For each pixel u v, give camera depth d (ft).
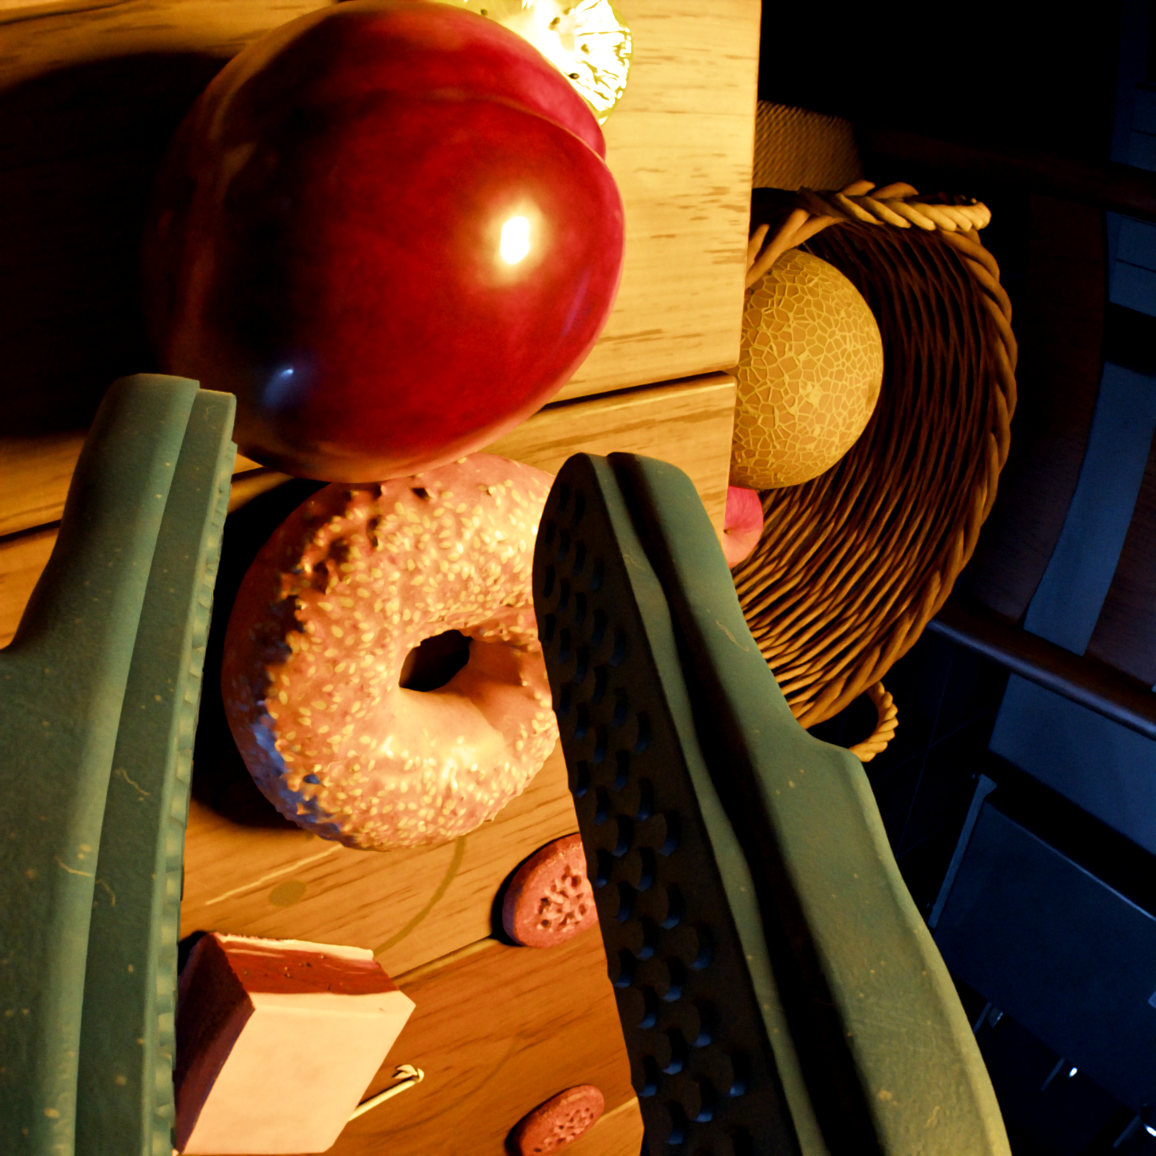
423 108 0.329
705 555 0.262
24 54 0.391
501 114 0.344
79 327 0.475
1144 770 6.218
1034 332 2.087
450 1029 0.926
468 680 0.698
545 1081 1.083
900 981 0.170
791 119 2.014
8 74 0.391
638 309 0.691
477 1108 1.027
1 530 0.493
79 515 0.201
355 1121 0.909
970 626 2.349
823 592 2.160
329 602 0.550
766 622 2.142
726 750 0.207
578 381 0.688
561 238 0.371
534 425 0.683
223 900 0.693
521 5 0.507
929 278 1.822
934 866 8.354
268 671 0.555
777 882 0.182
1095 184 1.752
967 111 4.500
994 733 7.367
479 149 0.337
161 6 0.421
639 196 0.650
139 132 0.448
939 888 8.724
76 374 0.485
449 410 0.383
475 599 0.603
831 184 2.159
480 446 0.436
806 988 0.165
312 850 0.725
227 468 0.236
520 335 0.376
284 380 0.354
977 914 7.744
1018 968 7.443
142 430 0.224
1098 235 1.852
